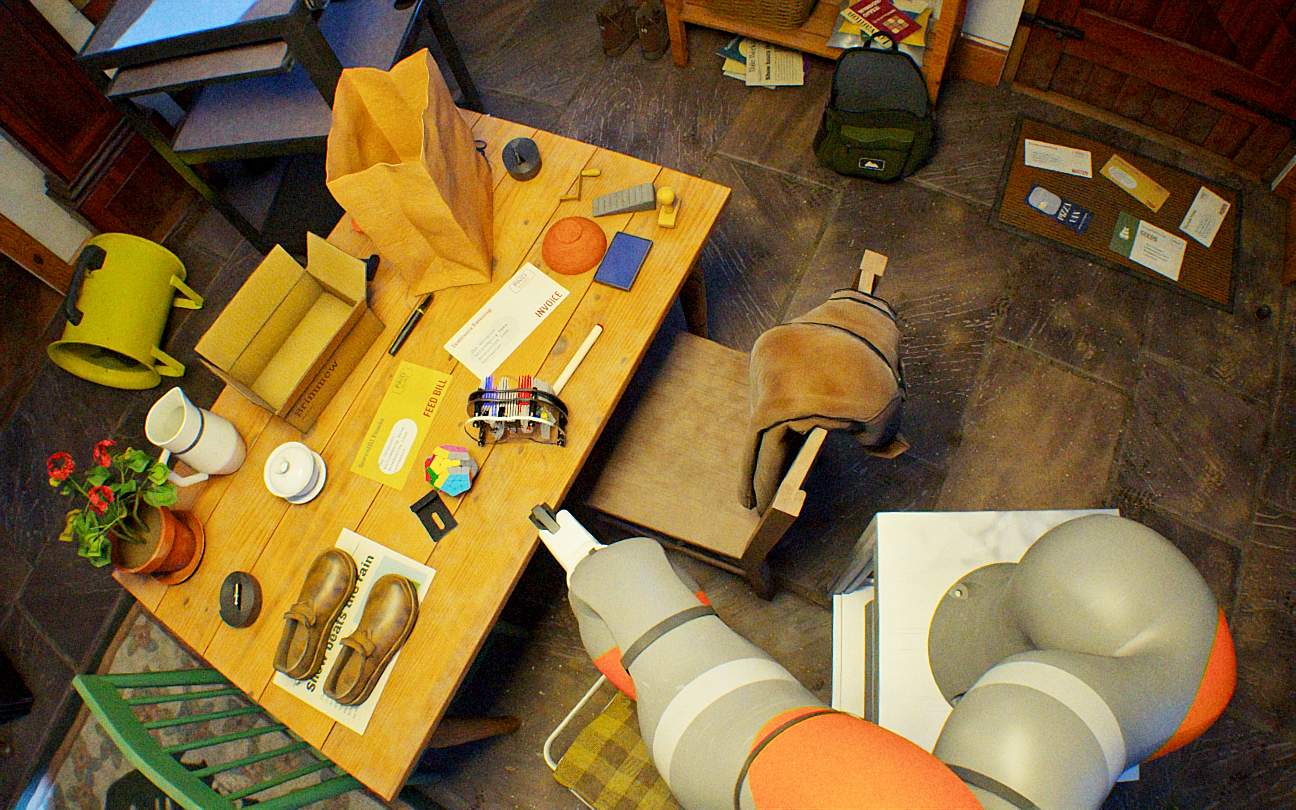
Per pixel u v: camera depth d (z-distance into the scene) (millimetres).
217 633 1183
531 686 1791
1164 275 1942
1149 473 1740
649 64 2568
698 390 1547
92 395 2393
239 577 1190
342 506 1244
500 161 1497
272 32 1403
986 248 2075
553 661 1811
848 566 1425
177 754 1820
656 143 2411
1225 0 1624
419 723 1078
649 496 1473
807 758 412
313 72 1506
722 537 1418
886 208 2181
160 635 1973
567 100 2557
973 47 2209
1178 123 2069
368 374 1342
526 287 1360
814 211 2215
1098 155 2137
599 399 1250
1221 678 536
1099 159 2132
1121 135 2163
